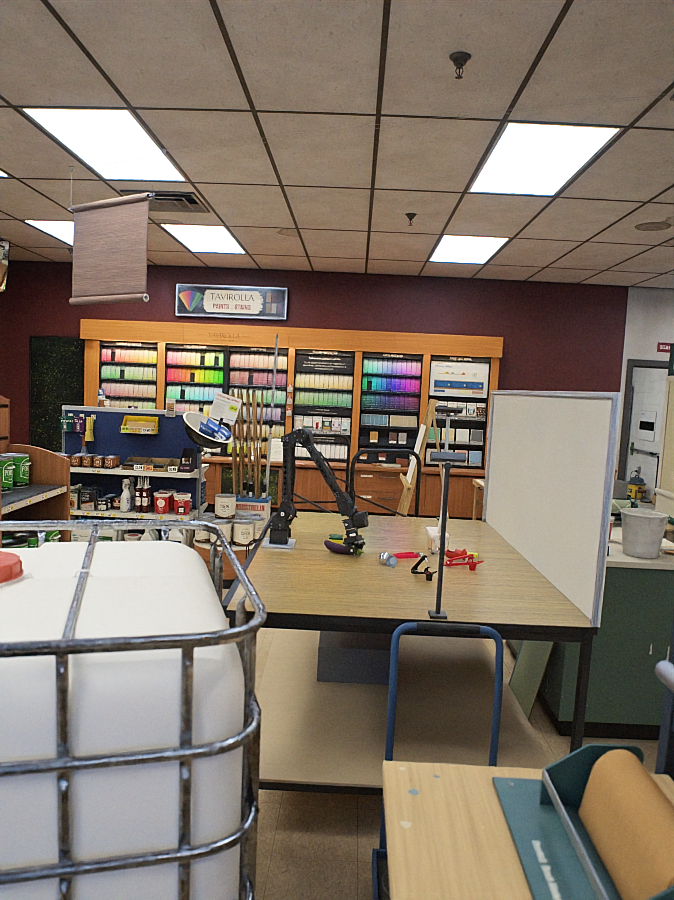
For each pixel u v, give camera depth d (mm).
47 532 3943
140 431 5618
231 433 5564
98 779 1227
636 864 955
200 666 1288
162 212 5309
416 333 7427
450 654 3644
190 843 1292
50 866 1193
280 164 4022
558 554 2778
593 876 929
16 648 1125
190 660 1230
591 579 2403
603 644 3175
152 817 1264
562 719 3219
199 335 7511
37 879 1180
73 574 1659
